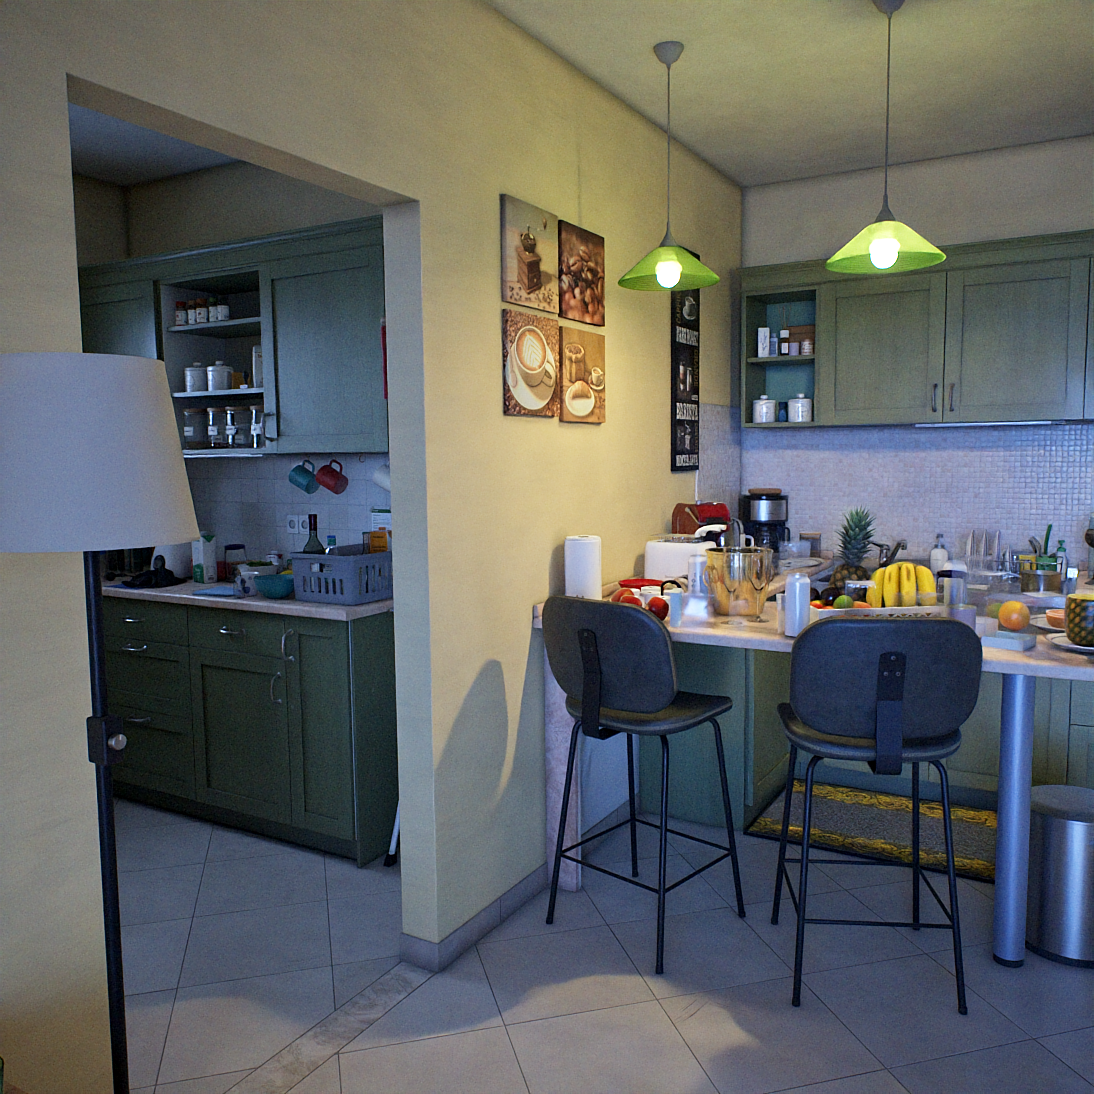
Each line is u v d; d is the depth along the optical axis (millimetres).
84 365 1259
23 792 1554
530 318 2837
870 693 2288
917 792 2678
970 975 2539
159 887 3111
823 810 3695
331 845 3350
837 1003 2418
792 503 4494
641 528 3636
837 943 2711
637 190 3488
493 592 2753
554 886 2834
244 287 3893
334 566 3224
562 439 3072
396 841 3276
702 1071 2159
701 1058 2205
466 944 2692
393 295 2456
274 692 3339
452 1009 2410
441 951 2587
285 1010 2414
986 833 3457
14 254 1507
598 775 3396
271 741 3380
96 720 1385
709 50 2934
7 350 1503
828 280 4003
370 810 3270
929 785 3785
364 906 2964
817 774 4009
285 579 3353
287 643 3285
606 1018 2365
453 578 2577
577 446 3163
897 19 2736
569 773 2820
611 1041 2272
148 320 3830
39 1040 1595
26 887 1565
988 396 3728
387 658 3318
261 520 4101
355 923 2857
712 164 4104
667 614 2838
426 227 2415
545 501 2993
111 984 1434
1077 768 3461
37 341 1545
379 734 3296
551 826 3066
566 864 3051
